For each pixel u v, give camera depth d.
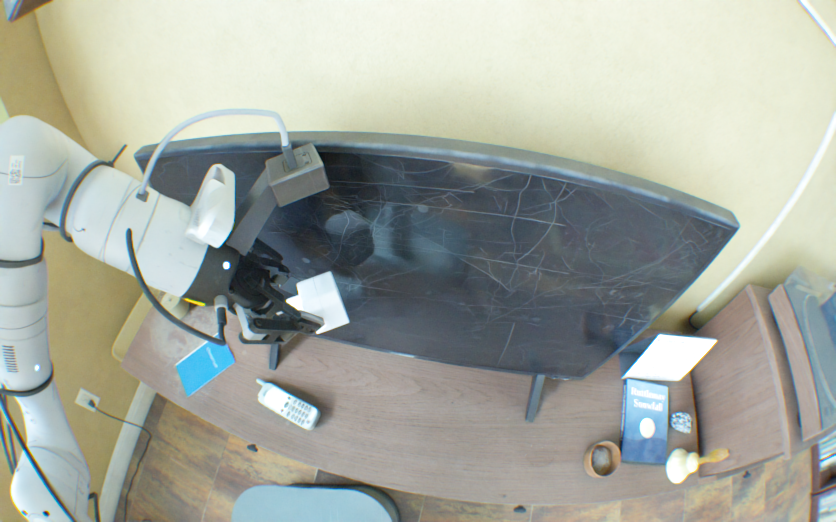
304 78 0.424
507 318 0.386
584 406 0.518
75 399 0.619
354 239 0.329
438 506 0.838
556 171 0.213
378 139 0.238
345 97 0.443
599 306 0.324
